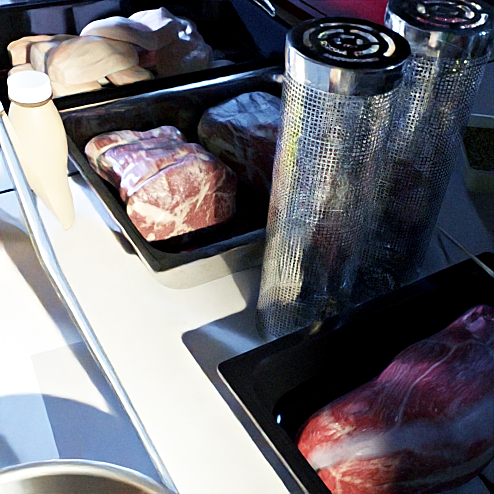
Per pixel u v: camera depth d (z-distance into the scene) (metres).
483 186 0.907
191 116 0.970
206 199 0.786
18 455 0.587
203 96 0.965
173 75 1.033
